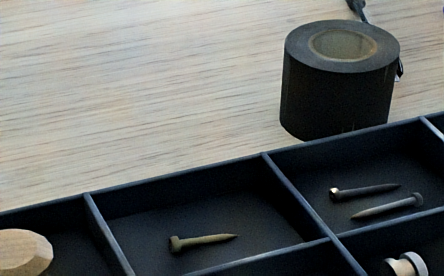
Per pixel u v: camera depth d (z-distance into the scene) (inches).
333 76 16.47
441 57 20.25
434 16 21.66
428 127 16.72
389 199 16.26
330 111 17.03
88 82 19.23
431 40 20.81
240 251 15.17
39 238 13.91
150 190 15.53
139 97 18.84
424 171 16.89
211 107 18.61
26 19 21.20
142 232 15.48
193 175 15.68
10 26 20.94
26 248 13.63
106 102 18.68
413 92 19.16
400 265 14.24
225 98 18.87
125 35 20.73
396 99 18.95
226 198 16.20
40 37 20.59
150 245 15.24
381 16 21.61
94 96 18.84
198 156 17.36
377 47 17.07
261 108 18.61
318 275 14.78
